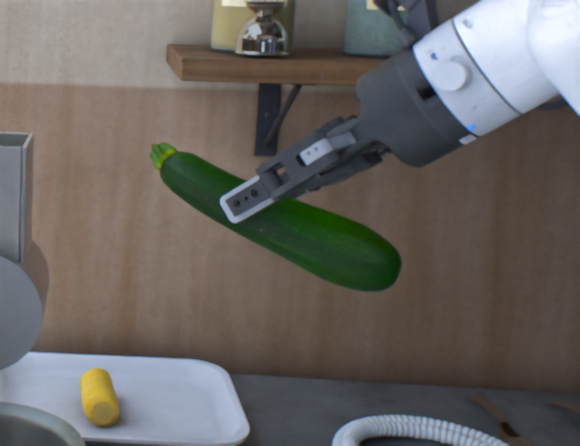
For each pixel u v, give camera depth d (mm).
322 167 584
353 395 1040
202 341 1111
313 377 1104
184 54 891
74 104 1076
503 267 1058
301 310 1091
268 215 663
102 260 1106
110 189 1090
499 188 1043
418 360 1088
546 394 1052
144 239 1096
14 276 707
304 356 1101
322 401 1024
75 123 1080
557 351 1069
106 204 1093
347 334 1091
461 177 1045
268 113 1049
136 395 1023
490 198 1046
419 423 949
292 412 996
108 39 1059
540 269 1054
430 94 599
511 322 1068
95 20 1057
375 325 1085
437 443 933
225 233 1085
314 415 990
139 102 1068
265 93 1047
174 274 1100
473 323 1073
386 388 1060
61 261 1111
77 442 798
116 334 1121
